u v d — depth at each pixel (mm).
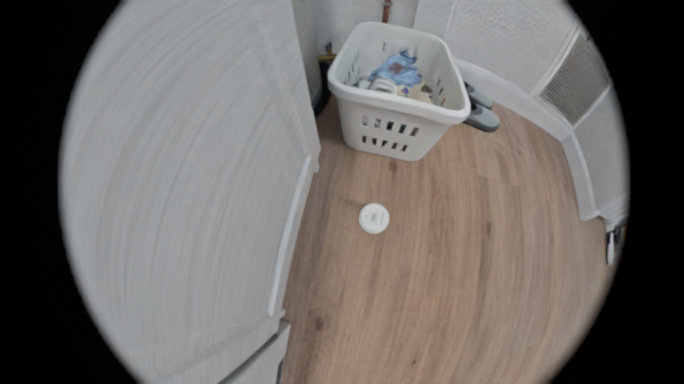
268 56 140
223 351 100
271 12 106
